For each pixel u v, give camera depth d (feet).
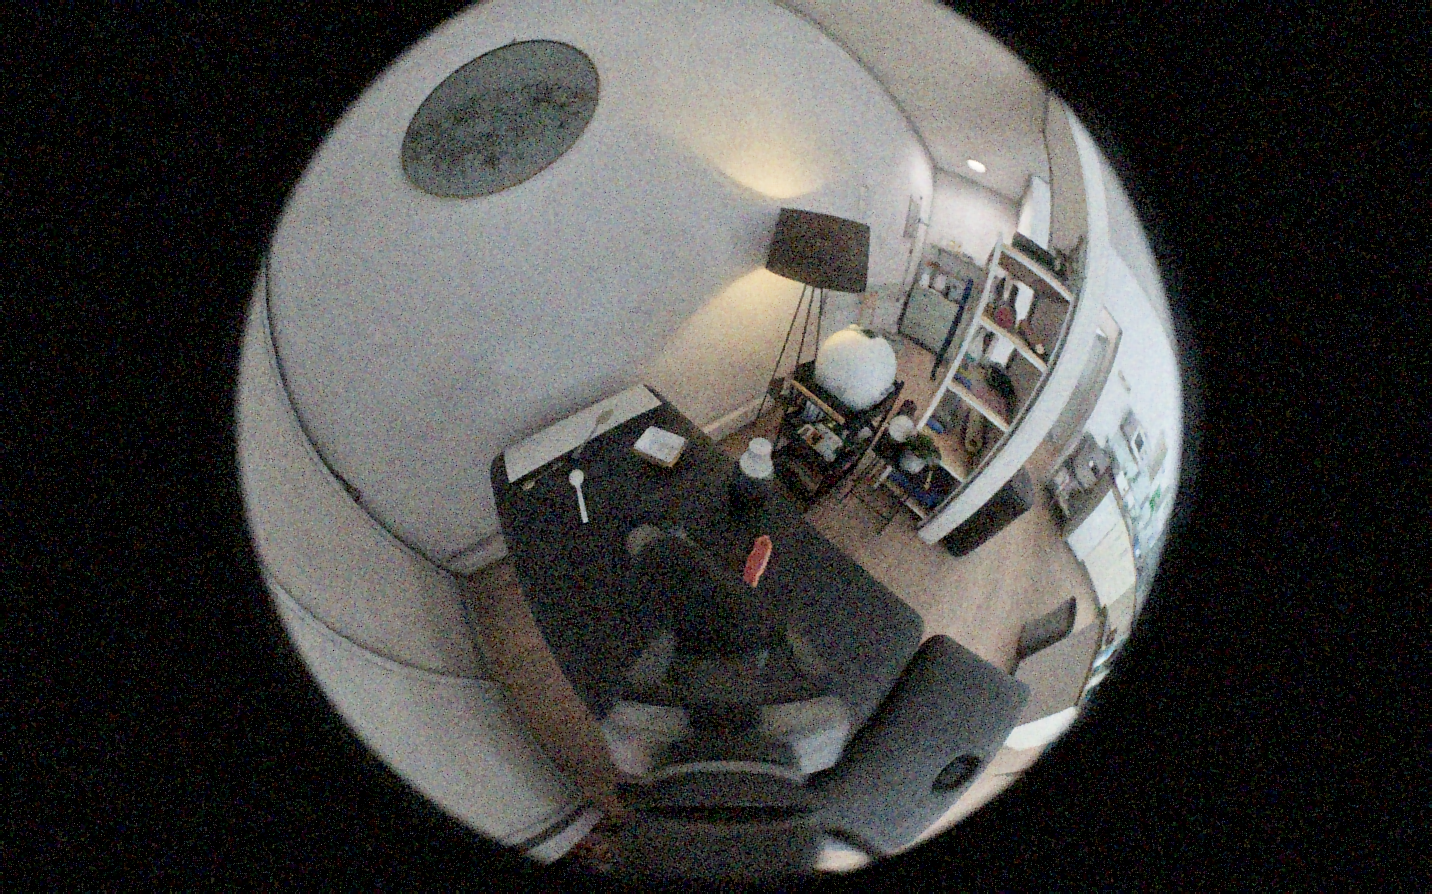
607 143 1.557
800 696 0.255
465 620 2.292
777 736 0.171
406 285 1.108
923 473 3.131
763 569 1.597
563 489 2.030
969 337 2.306
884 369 2.585
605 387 3.359
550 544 1.662
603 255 2.357
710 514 1.946
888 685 0.879
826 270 2.588
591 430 2.536
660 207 2.364
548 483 2.060
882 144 3.281
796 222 2.476
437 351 1.675
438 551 2.510
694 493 2.081
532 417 2.858
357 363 0.921
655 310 3.177
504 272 1.799
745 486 1.578
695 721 0.204
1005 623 1.785
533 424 2.914
